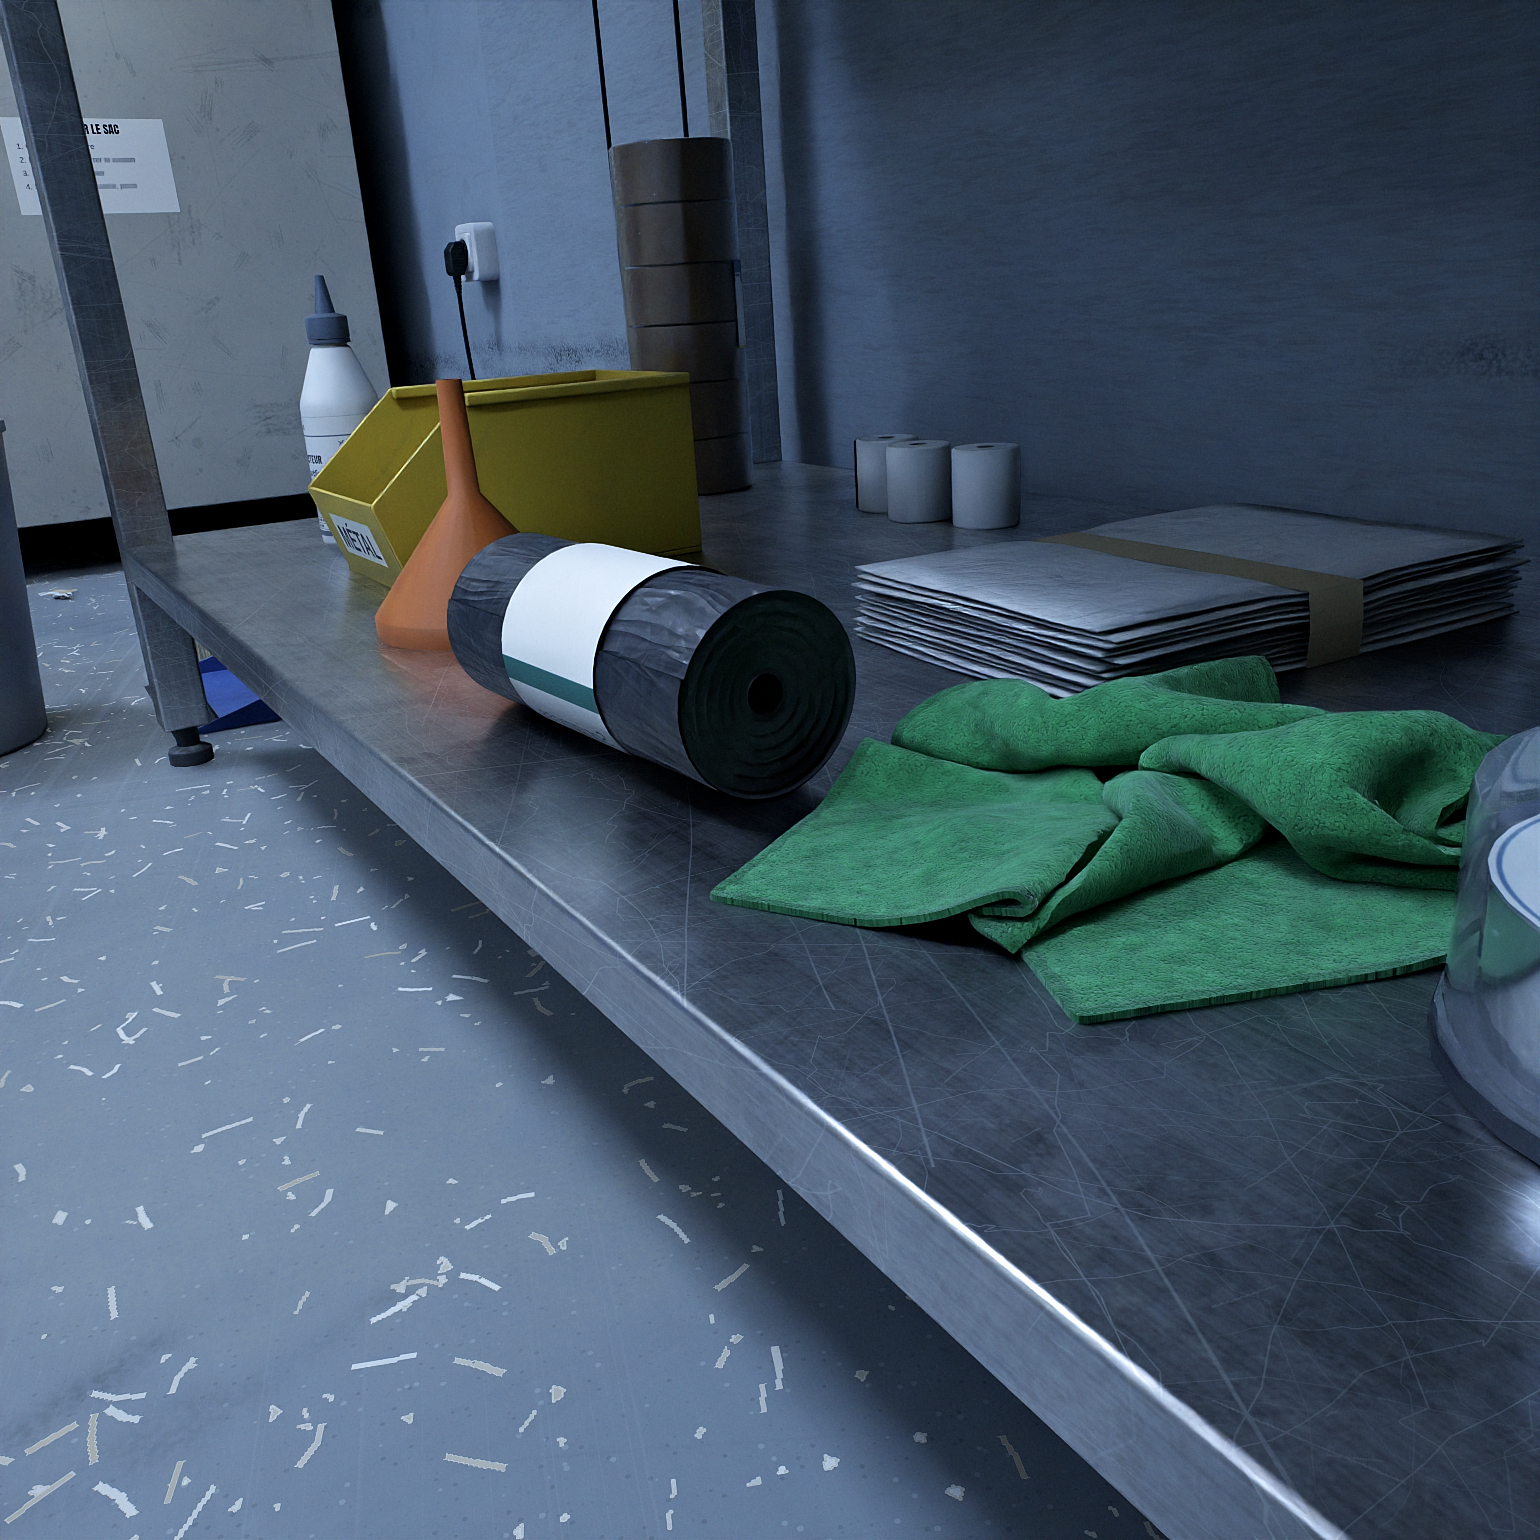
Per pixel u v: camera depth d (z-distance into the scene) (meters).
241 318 2.278
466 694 0.684
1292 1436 0.227
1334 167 0.920
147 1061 0.767
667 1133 0.670
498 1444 0.496
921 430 1.348
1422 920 0.389
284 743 1.317
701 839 0.485
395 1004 0.811
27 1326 0.571
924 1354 0.523
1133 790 0.425
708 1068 0.369
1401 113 0.874
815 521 1.111
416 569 0.791
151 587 1.100
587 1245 0.595
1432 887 0.404
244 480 2.341
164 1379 0.537
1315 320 0.957
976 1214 0.284
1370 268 0.914
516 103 1.955
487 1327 0.552
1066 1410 0.261
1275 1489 0.218
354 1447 0.499
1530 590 0.749
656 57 1.610
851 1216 0.317
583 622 0.539
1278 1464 0.222
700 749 0.493
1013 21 1.131
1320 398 0.967
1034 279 1.174
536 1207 0.622
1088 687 0.591
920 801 0.499
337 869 1.012
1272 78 0.944
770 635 0.502
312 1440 0.503
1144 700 0.477
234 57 2.182
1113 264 1.097
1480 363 0.866
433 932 0.900
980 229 1.216
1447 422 0.892
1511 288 0.840
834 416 1.468
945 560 0.731
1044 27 1.104
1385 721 0.401
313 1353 0.545
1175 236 1.041
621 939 0.414
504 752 0.592
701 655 0.485
